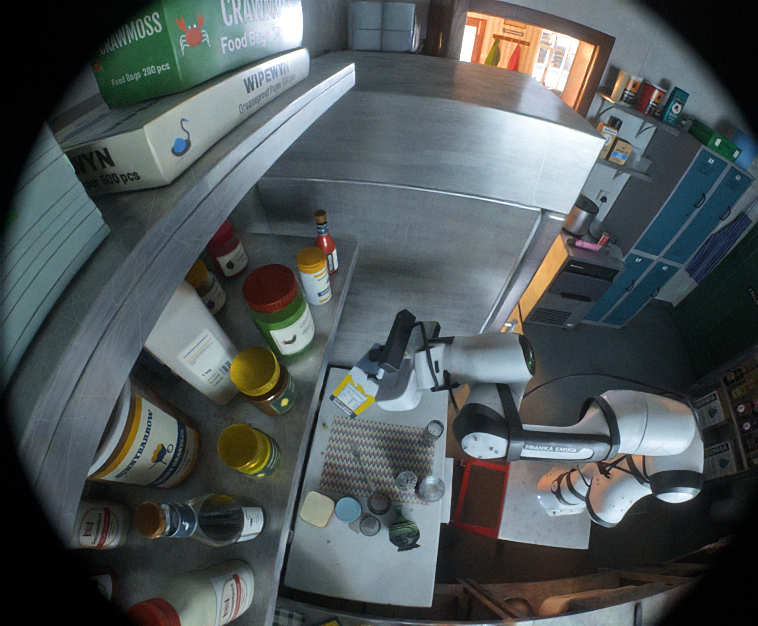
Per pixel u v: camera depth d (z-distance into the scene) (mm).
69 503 60
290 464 361
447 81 475
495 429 408
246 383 321
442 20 1166
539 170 456
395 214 583
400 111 410
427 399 1148
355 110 415
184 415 348
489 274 687
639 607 598
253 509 288
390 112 413
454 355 487
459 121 412
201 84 138
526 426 411
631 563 1321
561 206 505
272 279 368
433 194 534
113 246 95
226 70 153
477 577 1360
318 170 515
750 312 1609
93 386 79
